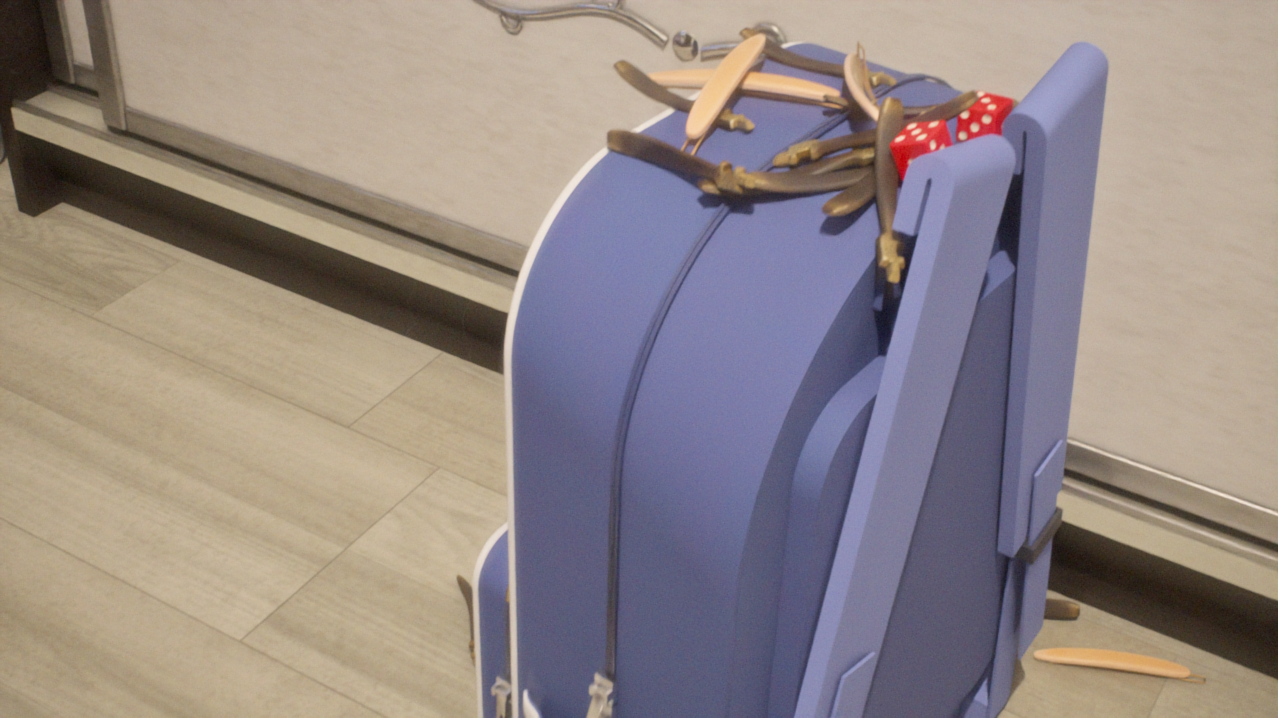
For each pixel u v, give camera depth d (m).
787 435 0.565
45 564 0.995
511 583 0.698
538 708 0.725
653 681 0.644
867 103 0.602
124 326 1.205
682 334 0.581
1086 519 0.923
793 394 0.557
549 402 0.620
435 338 1.187
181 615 0.962
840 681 0.636
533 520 0.663
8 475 1.062
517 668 0.725
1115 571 0.968
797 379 0.558
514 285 1.077
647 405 0.587
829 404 0.582
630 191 0.611
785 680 0.636
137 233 1.313
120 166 1.234
